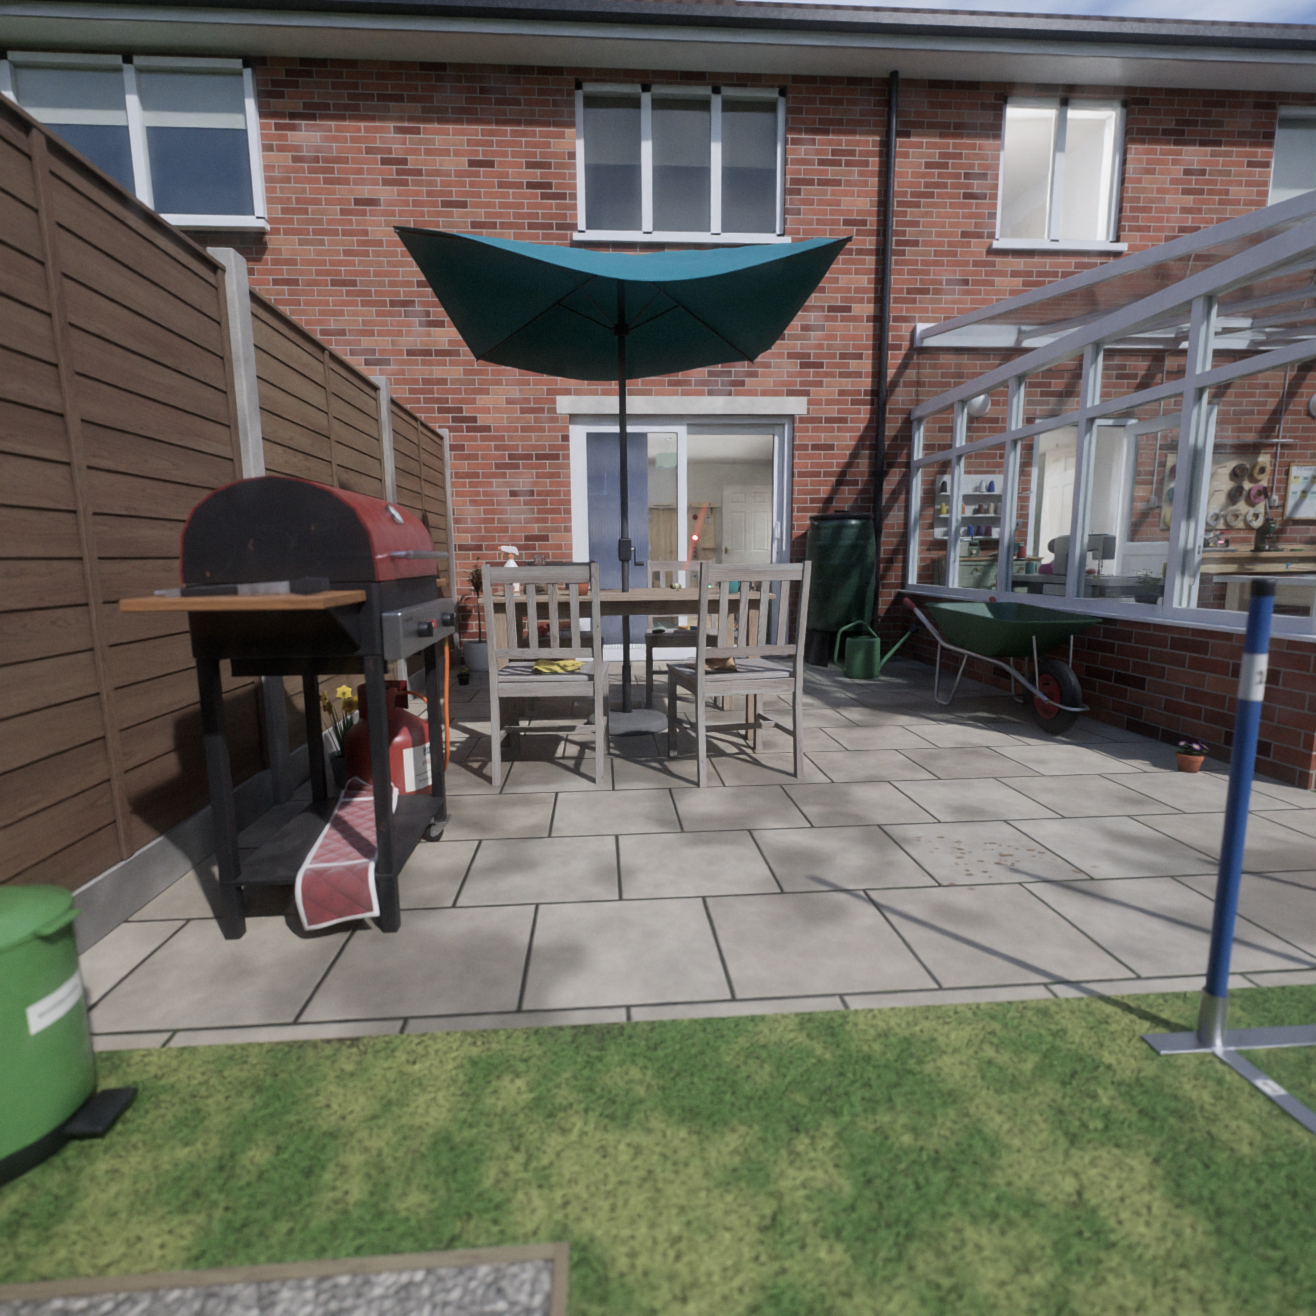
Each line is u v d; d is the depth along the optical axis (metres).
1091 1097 1.189
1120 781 2.814
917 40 5.276
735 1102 1.187
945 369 5.969
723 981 1.524
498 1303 0.871
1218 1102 1.175
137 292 1.928
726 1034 1.355
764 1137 1.115
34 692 1.548
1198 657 3.165
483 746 3.441
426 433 5.181
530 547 5.948
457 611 5.976
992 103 5.686
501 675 2.890
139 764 1.891
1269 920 1.749
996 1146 1.093
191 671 2.149
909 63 5.445
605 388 5.802
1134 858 2.110
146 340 1.962
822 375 5.907
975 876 2.004
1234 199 5.928
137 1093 1.222
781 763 3.107
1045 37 5.309
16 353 1.523
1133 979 1.515
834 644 6.162
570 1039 1.346
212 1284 0.895
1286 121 6.048
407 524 1.974
